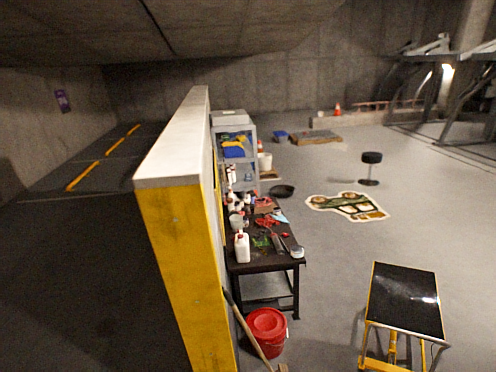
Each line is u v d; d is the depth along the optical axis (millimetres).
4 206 5449
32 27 3800
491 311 2715
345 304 2880
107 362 2448
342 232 4049
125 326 2776
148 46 5102
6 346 2654
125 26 4010
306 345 2493
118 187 5995
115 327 2771
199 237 1097
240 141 3990
